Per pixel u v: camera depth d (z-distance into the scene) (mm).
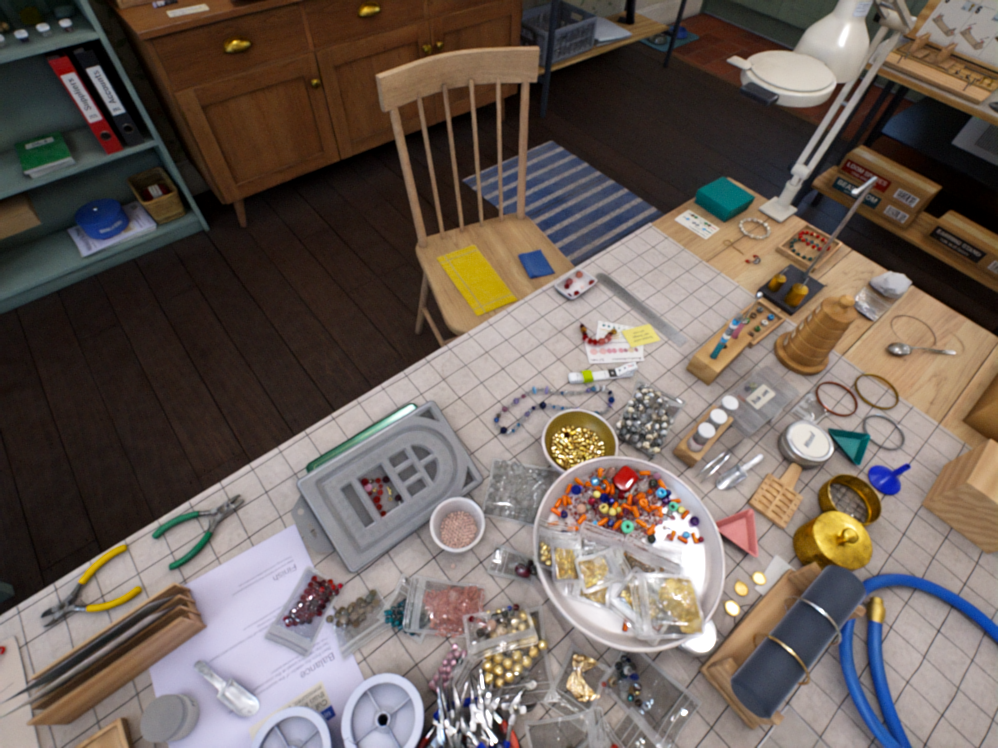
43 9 1550
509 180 2396
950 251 1895
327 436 755
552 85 2978
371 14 1840
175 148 2094
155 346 1761
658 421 786
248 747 533
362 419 774
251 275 1978
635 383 832
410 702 527
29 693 551
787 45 3453
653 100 2921
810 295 953
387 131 2226
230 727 543
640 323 909
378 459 672
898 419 809
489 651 579
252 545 658
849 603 553
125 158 1976
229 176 1903
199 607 611
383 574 644
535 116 2761
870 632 610
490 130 2658
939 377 865
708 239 1055
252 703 555
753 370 856
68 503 1426
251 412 1623
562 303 930
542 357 856
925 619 633
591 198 2338
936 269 2155
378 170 2415
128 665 536
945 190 2513
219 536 663
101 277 1946
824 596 558
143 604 574
